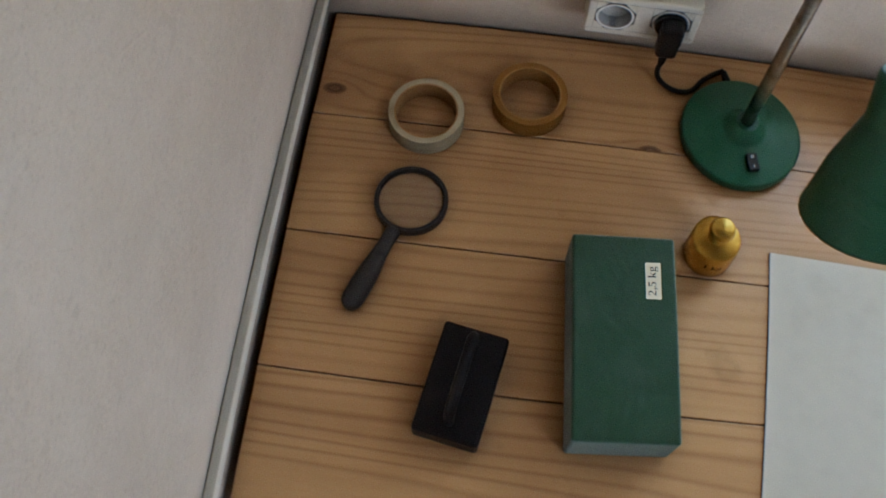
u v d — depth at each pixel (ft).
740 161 3.371
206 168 2.420
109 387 1.906
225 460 2.944
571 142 3.487
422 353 3.130
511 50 3.669
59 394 1.660
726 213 3.359
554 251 3.292
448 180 3.414
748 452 2.977
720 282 3.241
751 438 2.998
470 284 3.238
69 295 1.665
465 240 3.310
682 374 3.096
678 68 3.637
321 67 3.771
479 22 3.721
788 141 3.420
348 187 3.402
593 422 2.812
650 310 2.970
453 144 3.480
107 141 1.759
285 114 3.246
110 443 1.938
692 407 3.046
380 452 2.984
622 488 2.931
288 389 3.074
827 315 3.175
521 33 3.705
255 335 3.186
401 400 3.060
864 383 3.066
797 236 3.319
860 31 3.395
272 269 3.336
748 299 3.212
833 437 2.986
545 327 3.170
